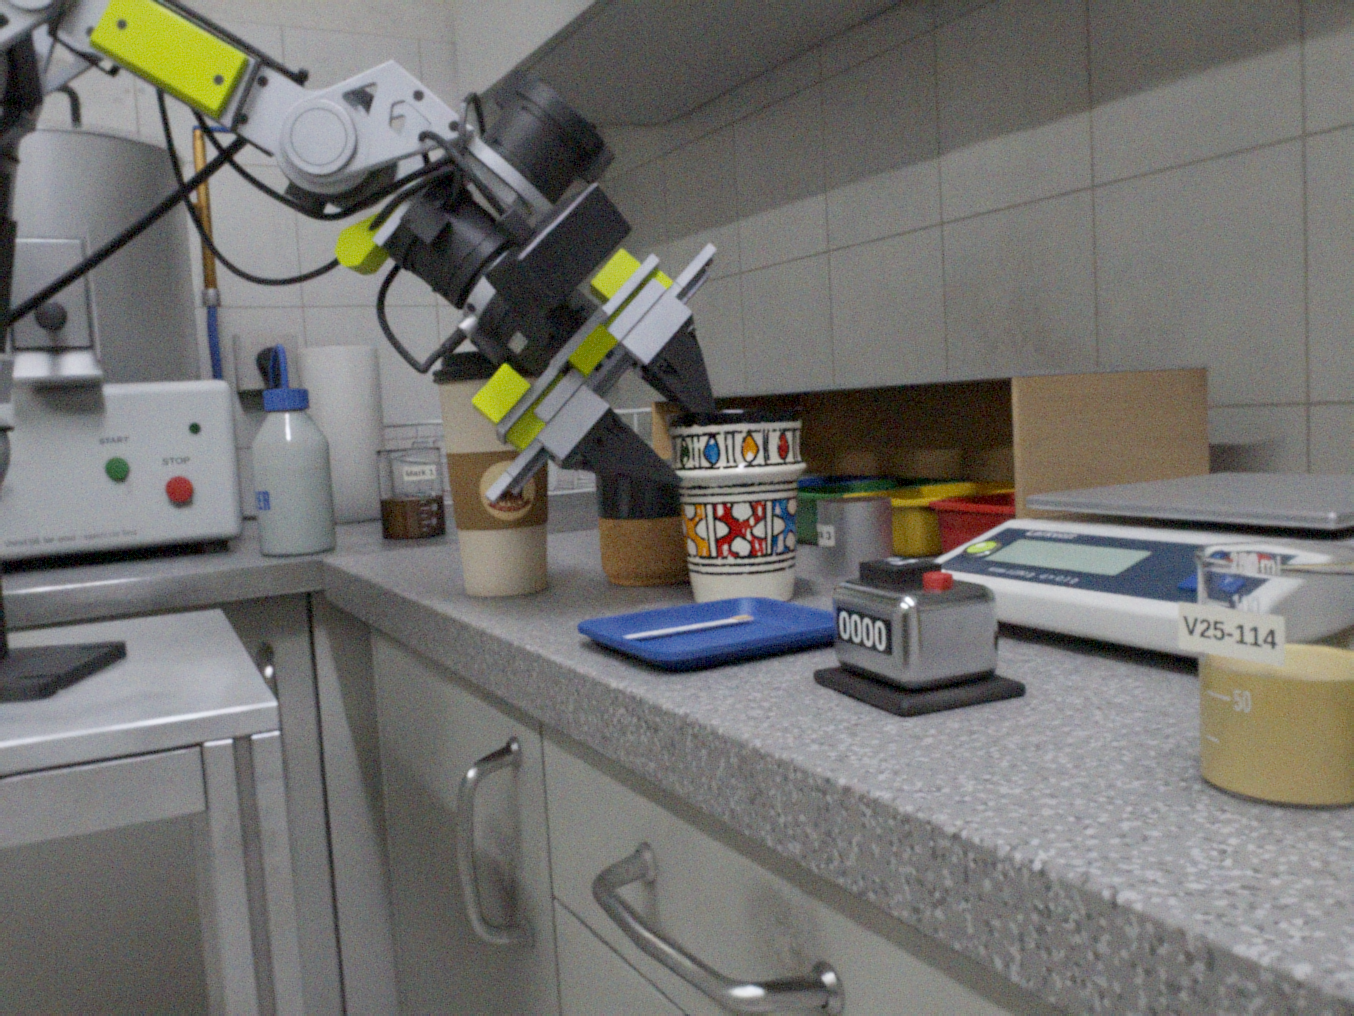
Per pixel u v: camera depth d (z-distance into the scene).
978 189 1.151
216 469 1.171
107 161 1.158
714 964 0.548
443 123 0.645
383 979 1.174
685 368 0.685
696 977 0.472
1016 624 0.562
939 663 0.449
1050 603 0.537
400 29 1.714
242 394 1.631
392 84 0.643
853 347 1.352
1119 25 0.986
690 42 1.314
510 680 0.647
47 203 1.122
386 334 0.681
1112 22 0.992
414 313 1.745
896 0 1.216
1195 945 0.258
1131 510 0.593
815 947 0.469
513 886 0.800
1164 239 0.967
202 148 1.391
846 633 0.482
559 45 1.301
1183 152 0.943
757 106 1.482
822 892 0.461
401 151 0.646
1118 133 0.998
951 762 0.383
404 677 1.012
